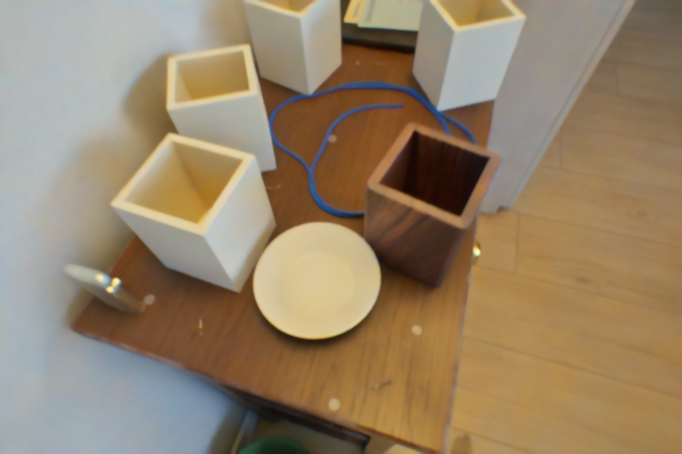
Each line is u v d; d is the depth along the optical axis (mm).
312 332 305
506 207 1351
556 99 921
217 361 317
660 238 1261
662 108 1586
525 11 787
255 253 358
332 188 411
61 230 327
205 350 323
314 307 331
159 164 311
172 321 338
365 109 476
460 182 330
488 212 1331
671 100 1609
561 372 1051
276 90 502
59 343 352
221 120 358
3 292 291
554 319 1130
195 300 347
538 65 868
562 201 1355
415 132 313
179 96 365
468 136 444
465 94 457
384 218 300
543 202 1356
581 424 982
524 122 999
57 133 303
